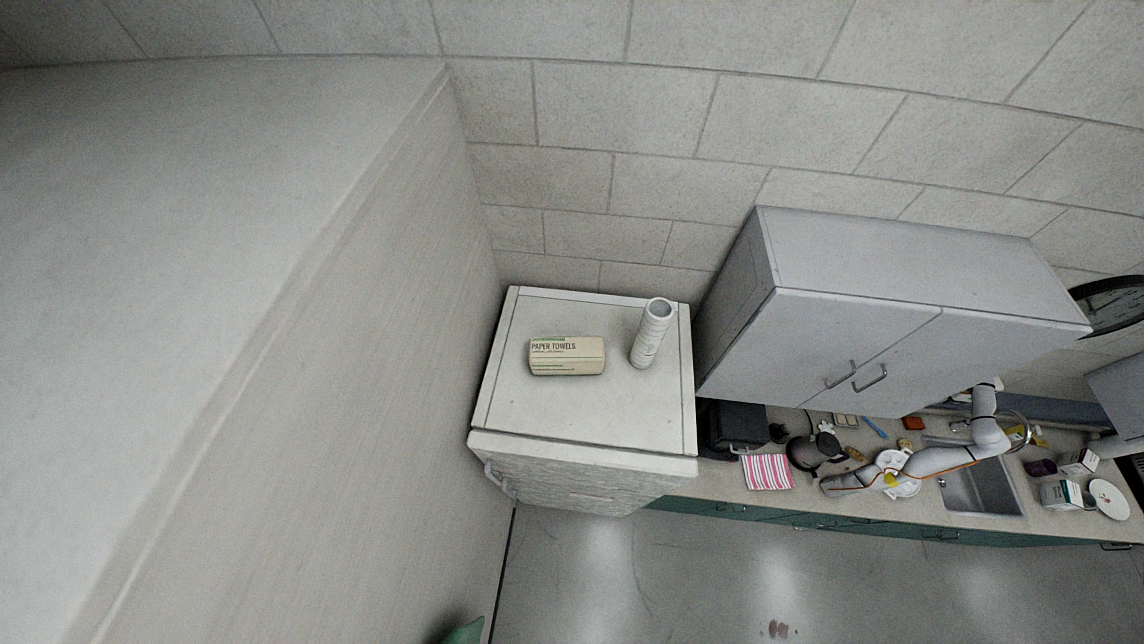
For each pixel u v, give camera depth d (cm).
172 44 79.4
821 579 223.3
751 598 219.0
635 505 172.5
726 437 147.9
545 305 133.7
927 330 84.7
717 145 85.8
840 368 105.5
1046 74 61.6
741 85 73.9
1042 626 204.0
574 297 135.6
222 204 51.7
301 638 51.8
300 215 50.0
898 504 164.9
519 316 131.1
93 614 26.7
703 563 229.8
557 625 213.2
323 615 56.6
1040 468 164.7
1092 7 52.3
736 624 212.1
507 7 67.8
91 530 28.6
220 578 38.2
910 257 87.2
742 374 116.9
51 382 36.2
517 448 106.0
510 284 144.9
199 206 51.6
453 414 108.4
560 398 114.3
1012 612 208.9
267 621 45.2
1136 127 65.1
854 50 65.2
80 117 69.2
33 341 39.1
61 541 28.1
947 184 84.0
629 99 79.7
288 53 79.4
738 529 240.0
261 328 41.0
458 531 125.3
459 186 93.3
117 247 47.3
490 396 114.8
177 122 65.8
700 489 170.4
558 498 189.0
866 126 76.4
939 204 88.9
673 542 236.5
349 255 54.8
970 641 202.4
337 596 60.0
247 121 64.9
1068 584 215.1
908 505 164.5
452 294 97.4
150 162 58.6
